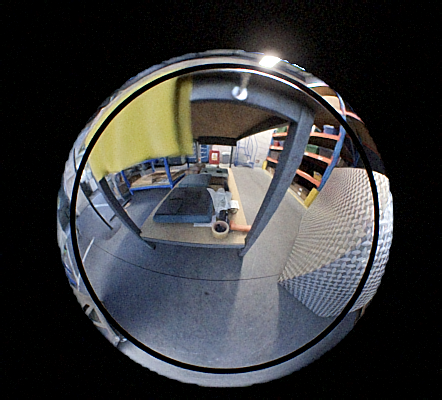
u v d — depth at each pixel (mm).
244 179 1917
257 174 2464
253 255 644
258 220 337
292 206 1277
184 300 379
